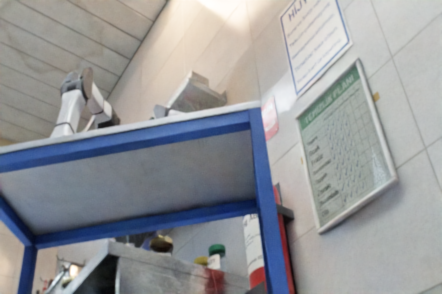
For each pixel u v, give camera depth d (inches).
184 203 51.71
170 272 59.16
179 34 115.86
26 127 162.69
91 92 60.35
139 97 129.08
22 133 164.79
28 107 155.53
